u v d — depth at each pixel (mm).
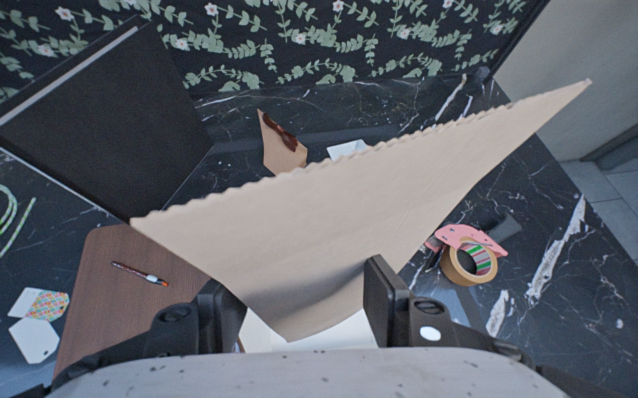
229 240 51
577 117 1381
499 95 873
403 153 50
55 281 510
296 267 90
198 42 654
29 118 312
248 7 607
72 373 59
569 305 552
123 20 582
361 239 95
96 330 472
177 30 621
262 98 794
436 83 883
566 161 1860
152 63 436
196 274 531
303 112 776
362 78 850
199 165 662
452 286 555
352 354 52
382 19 692
